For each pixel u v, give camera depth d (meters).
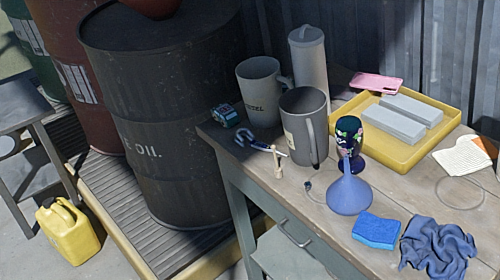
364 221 1.157
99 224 2.368
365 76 1.643
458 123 1.456
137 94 1.707
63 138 2.671
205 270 1.998
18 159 2.484
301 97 1.376
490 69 1.397
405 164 1.287
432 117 1.454
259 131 1.508
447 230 1.114
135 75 1.663
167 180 1.916
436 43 1.510
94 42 1.709
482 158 1.319
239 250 2.101
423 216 1.120
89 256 2.195
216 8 1.882
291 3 2.028
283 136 1.479
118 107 1.784
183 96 1.732
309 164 1.355
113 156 2.503
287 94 1.349
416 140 1.407
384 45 1.670
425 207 1.216
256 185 1.421
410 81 1.695
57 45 2.191
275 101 1.481
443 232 1.114
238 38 1.847
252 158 1.407
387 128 1.441
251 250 1.854
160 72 1.662
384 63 1.710
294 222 1.325
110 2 1.973
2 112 2.185
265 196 1.404
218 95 1.809
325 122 1.315
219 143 1.474
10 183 2.343
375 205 1.230
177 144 1.827
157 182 1.946
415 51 1.615
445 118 1.493
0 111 2.193
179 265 1.945
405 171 1.301
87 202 2.375
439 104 1.500
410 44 1.618
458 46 1.473
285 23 2.082
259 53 2.421
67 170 2.506
